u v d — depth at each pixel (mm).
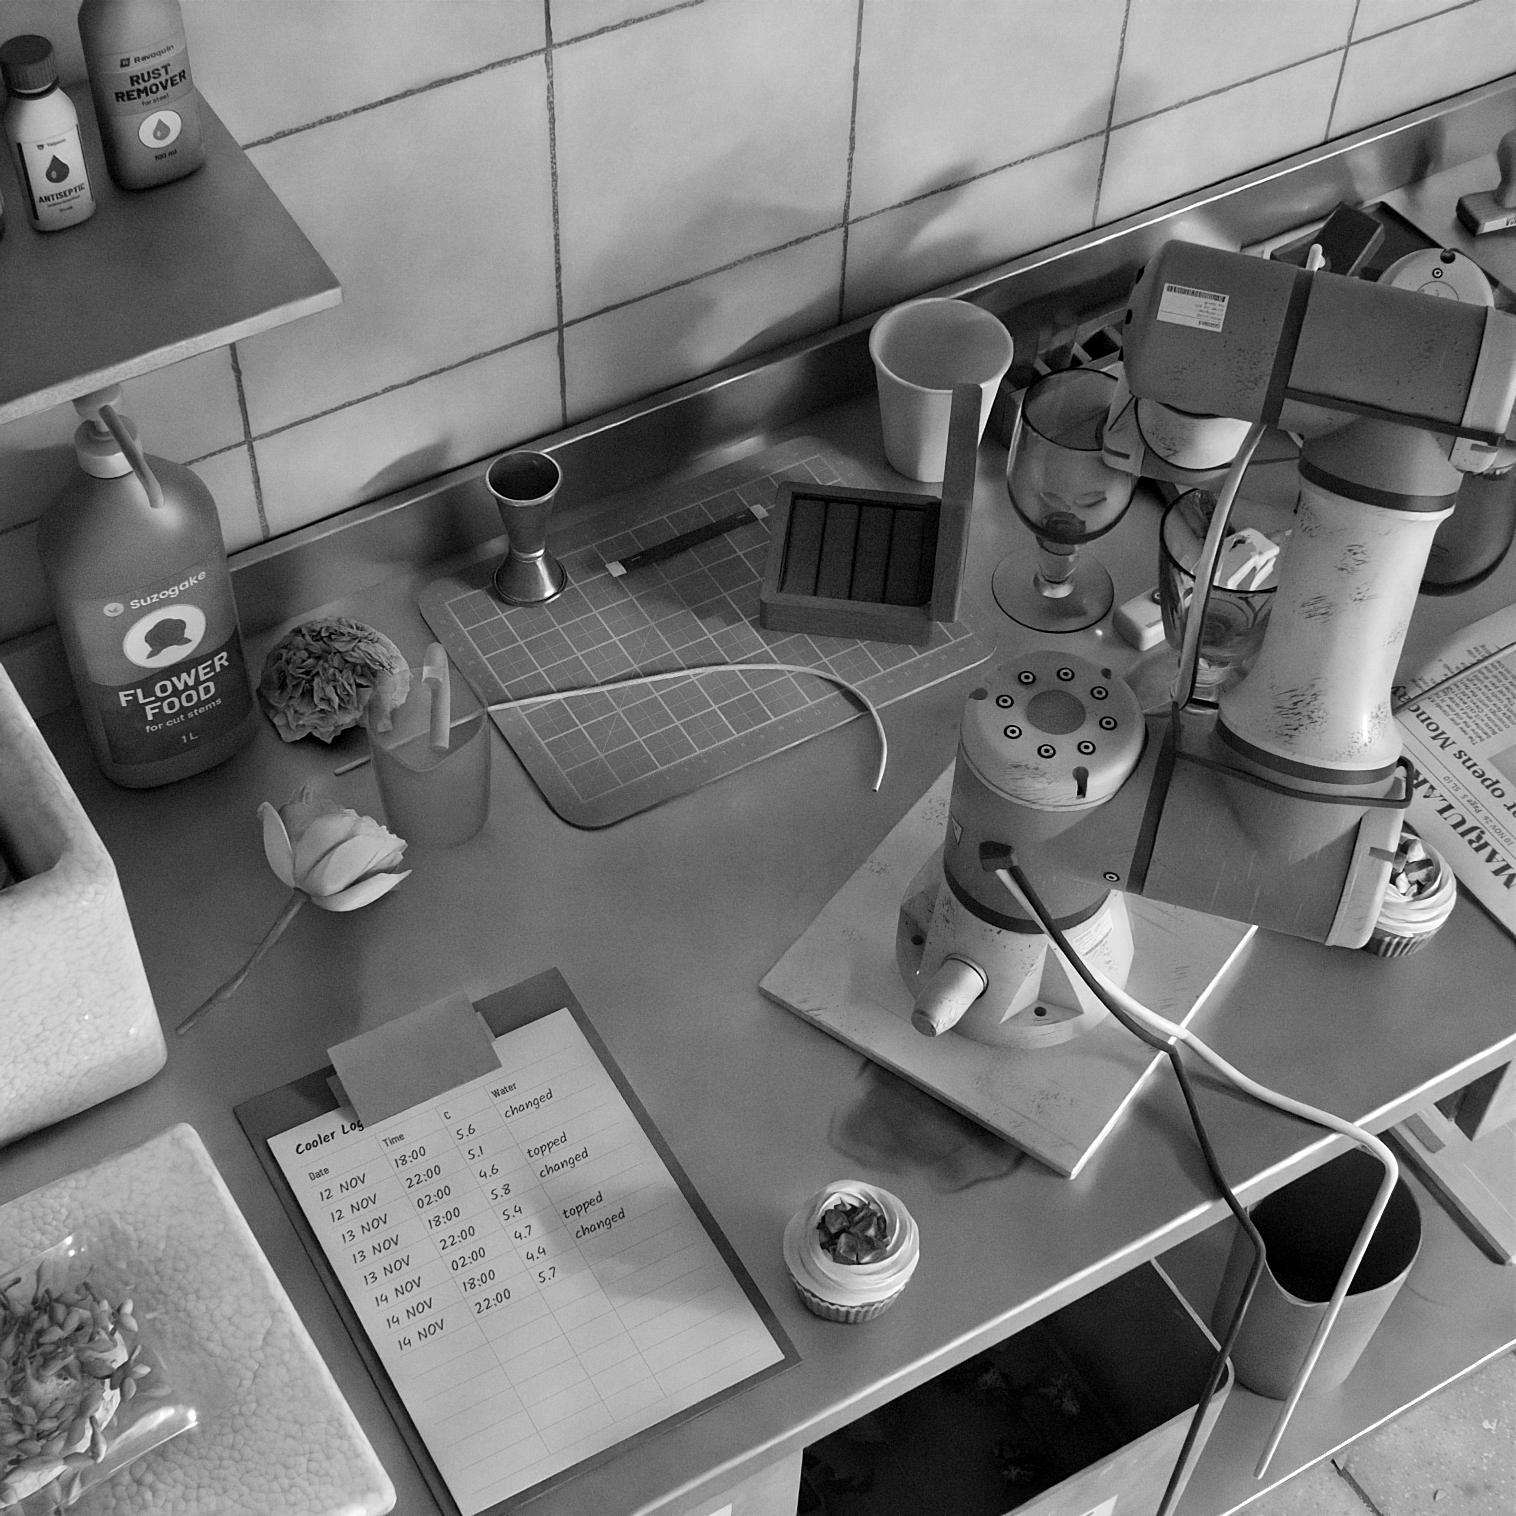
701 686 1539
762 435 1680
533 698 1526
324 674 1492
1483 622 1588
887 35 1503
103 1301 1194
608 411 1609
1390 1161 1356
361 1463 1198
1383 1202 1384
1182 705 1298
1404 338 1141
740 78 1466
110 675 1400
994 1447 1971
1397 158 1831
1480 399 1136
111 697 1415
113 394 1285
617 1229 1309
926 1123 1357
